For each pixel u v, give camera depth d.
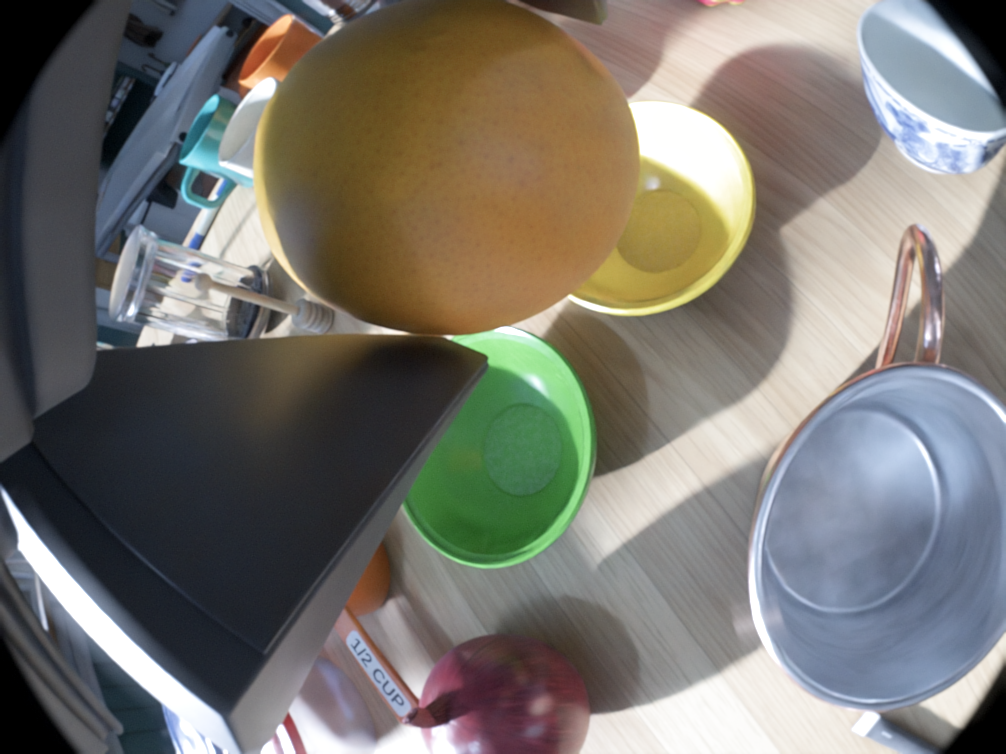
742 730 0.171
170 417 0.058
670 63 0.242
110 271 1.776
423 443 0.072
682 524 0.207
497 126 0.057
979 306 0.145
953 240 0.153
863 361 0.175
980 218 0.144
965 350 0.148
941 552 0.132
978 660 0.061
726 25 0.225
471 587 0.256
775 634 0.093
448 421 0.081
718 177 0.201
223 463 0.056
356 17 0.401
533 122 0.058
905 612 0.127
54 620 1.042
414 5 0.057
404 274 0.066
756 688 0.174
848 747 0.141
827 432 0.179
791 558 0.178
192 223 2.025
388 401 0.076
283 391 0.070
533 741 0.158
